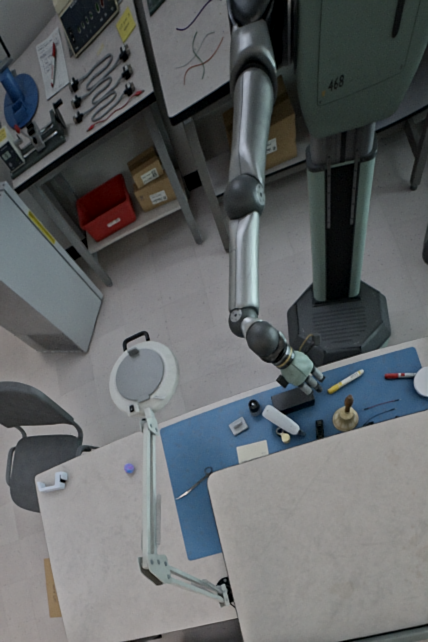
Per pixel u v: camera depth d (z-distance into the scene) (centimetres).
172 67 108.6
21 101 122.2
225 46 103.4
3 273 139.9
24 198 163.5
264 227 181.9
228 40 103.0
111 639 124.9
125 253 203.7
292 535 49.3
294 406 101.7
